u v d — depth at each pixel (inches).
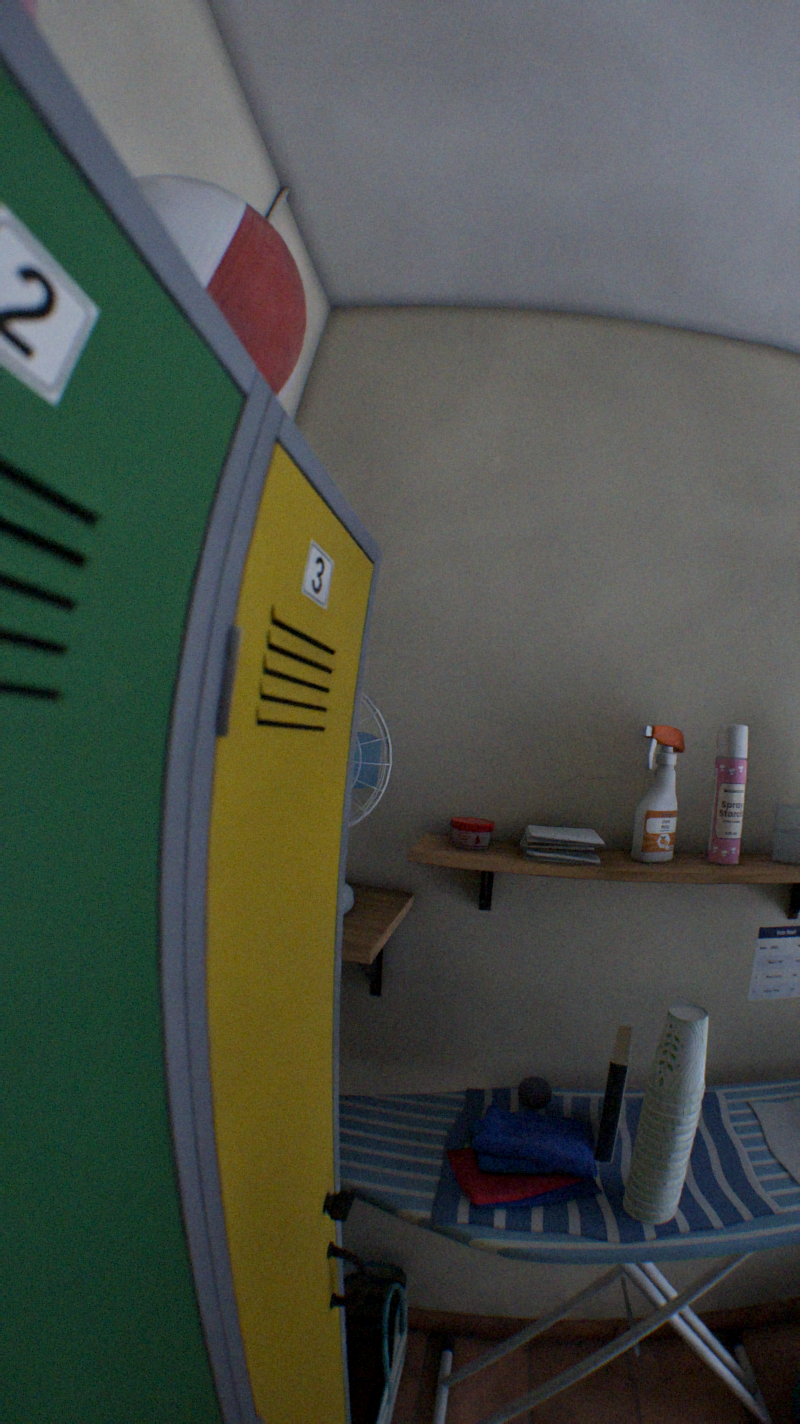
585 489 40.59
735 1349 25.78
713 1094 31.25
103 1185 5.04
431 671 38.39
